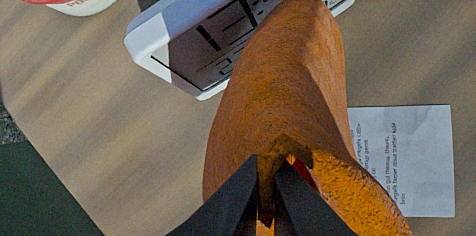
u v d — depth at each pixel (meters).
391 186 0.255
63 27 0.408
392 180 0.256
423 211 0.242
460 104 0.244
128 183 0.350
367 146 0.269
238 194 0.085
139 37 0.225
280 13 0.195
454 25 0.255
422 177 0.247
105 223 0.351
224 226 0.074
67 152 0.381
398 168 0.256
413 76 0.263
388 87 0.270
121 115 0.365
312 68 0.149
